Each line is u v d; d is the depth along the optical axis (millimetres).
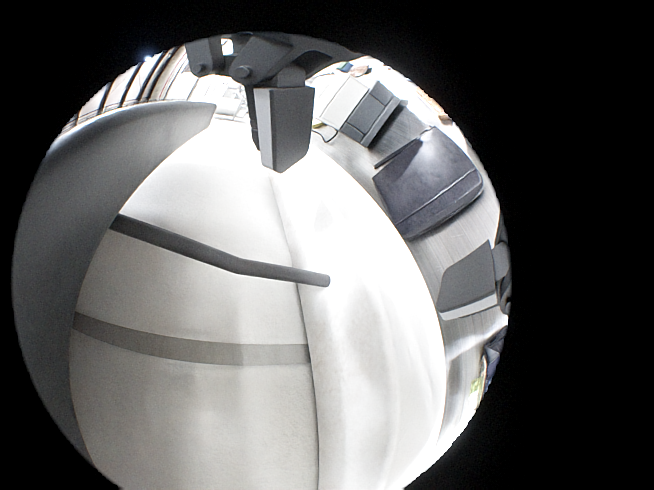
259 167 217
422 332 58
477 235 60
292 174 129
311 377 85
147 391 55
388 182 205
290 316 104
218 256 62
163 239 51
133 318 71
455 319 106
